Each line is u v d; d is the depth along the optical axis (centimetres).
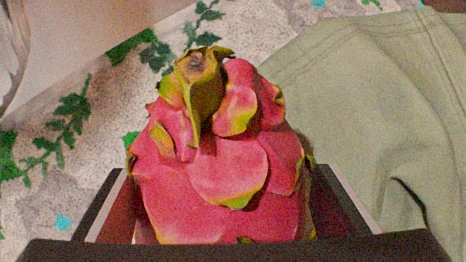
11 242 17.7
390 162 19.2
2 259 17.3
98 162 19.5
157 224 12.3
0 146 19.0
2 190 18.4
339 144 21.0
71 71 21.1
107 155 19.7
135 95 20.7
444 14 25.5
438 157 17.7
